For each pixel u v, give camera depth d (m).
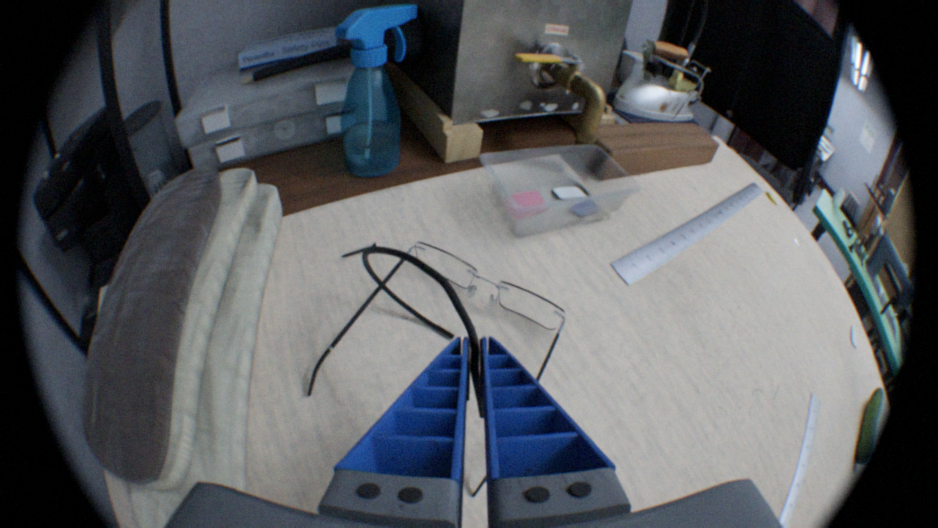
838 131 2.411
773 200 0.478
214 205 0.253
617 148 0.387
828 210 0.856
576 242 0.338
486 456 0.087
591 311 0.286
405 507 0.051
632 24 0.783
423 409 0.091
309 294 0.269
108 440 0.096
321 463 0.186
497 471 0.063
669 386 0.243
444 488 0.057
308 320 0.254
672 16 0.759
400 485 0.058
